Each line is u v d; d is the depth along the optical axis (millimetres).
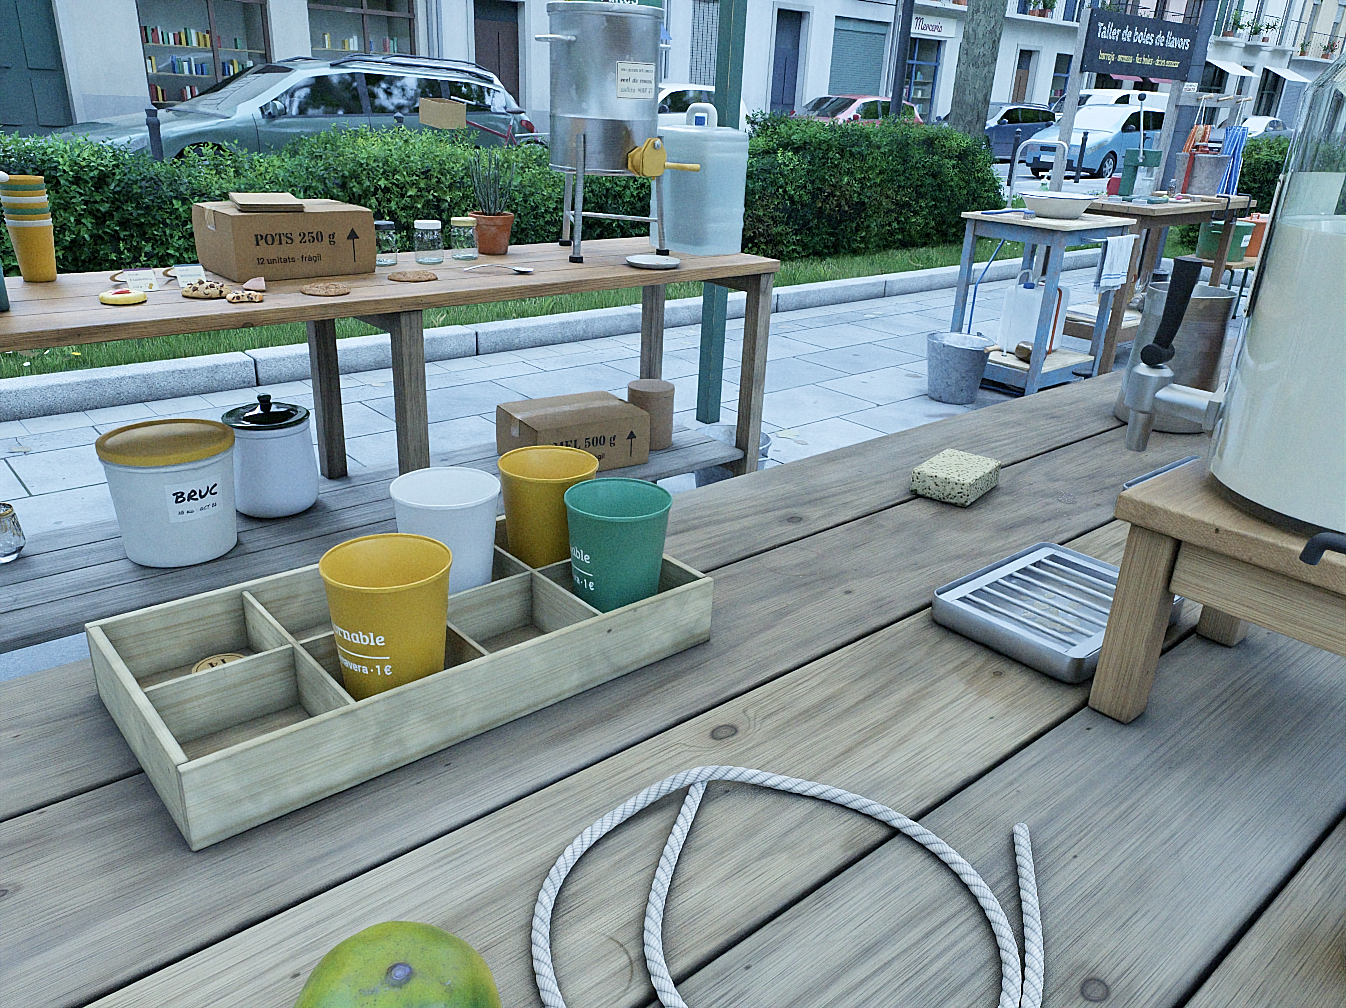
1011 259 7761
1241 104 5770
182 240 4482
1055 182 4876
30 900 480
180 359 4006
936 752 620
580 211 2400
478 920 480
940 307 6434
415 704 575
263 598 685
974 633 745
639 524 669
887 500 1010
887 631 759
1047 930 490
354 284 2045
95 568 1965
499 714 620
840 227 7269
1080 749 630
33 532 2752
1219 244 5360
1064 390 1440
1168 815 575
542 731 622
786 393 4391
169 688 571
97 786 560
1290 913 509
